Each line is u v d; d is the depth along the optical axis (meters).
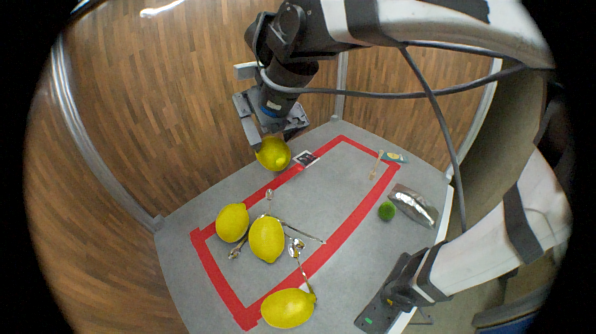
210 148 0.395
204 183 0.431
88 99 0.087
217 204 0.409
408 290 0.138
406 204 0.350
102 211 0.138
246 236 0.330
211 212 0.389
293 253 0.316
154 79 0.200
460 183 0.103
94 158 0.133
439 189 0.418
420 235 0.317
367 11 0.055
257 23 0.146
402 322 0.178
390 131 0.591
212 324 0.187
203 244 0.320
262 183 0.465
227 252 0.312
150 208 0.315
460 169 0.837
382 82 0.503
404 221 0.353
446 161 0.445
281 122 0.255
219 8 0.197
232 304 0.227
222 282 0.260
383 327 0.175
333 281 0.268
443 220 0.337
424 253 0.160
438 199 0.389
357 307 0.223
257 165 0.523
